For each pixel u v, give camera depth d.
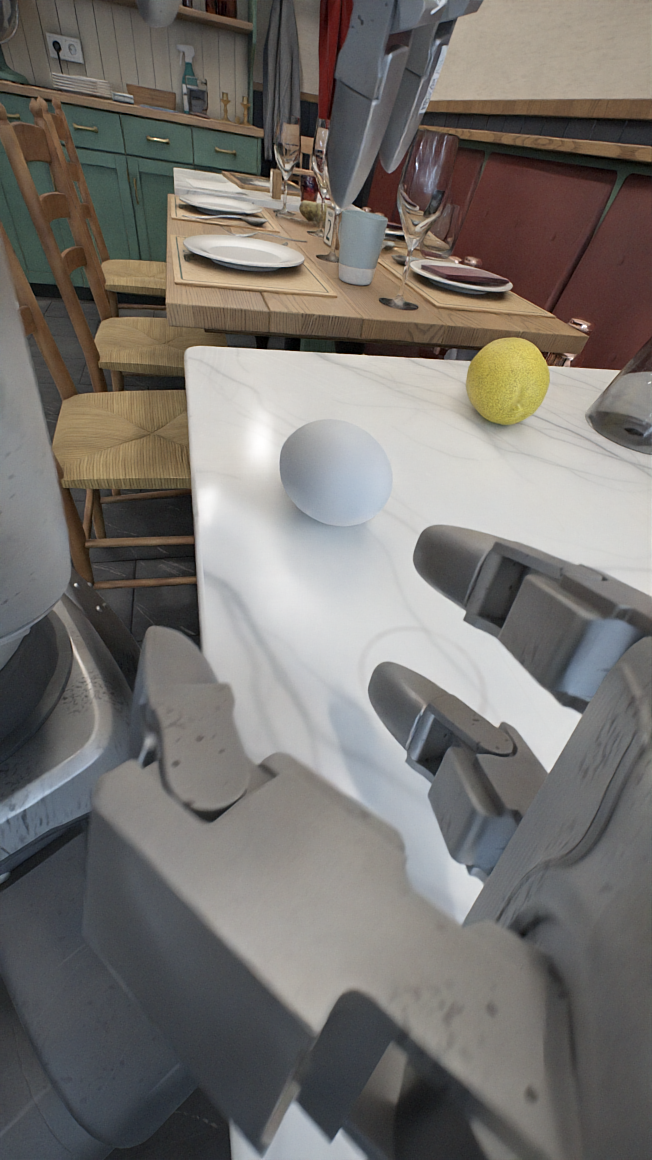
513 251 1.345
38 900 0.158
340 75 0.130
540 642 0.097
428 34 0.152
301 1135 0.111
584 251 1.135
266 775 0.064
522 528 0.314
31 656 0.153
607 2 1.064
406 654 0.222
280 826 0.053
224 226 0.994
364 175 0.157
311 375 0.456
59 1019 0.145
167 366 1.165
